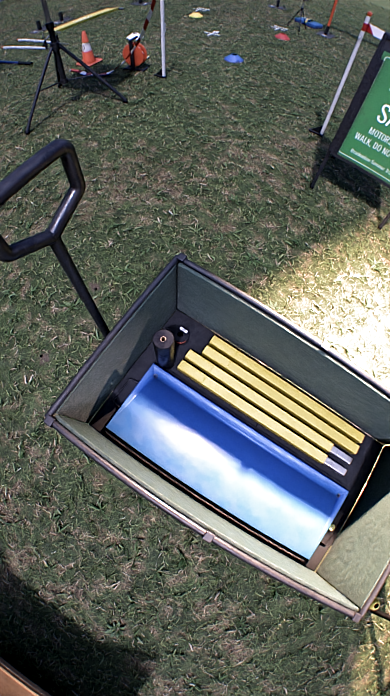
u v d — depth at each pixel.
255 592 0.973
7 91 1.996
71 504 1.071
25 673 0.826
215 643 0.897
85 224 1.455
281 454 0.870
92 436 0.734
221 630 0.923
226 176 1.589
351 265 1.418
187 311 0.999
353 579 0.612
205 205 1.512
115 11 2.794
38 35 2.542
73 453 1.132
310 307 1.337
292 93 1.970
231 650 0.894
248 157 1.652
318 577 0.703
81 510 1.066
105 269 1.382
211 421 0.899
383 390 0.677
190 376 0.939
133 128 1.709
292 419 0.896
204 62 2.095
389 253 1.447
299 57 2.278
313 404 0.910
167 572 0.999
